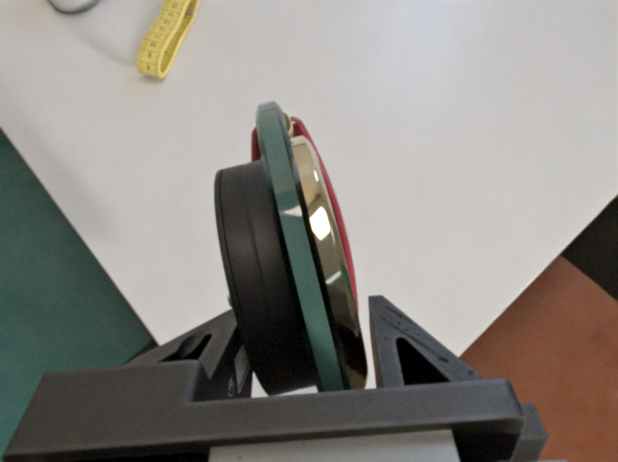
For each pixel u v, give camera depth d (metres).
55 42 0.402
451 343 0.314
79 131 0.364
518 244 0.352
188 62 0.405
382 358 0.113
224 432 0.075
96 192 0.342
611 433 0.586
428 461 0.071
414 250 0.343
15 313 0.584
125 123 0.371
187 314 0.308
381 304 0.128
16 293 0.594
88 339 0.569
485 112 0.408
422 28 0.449
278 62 0.414
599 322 0.637
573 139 0.403
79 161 0.352
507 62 0.438
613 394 0.604
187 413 0.079
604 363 0.618
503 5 0.474
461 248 0.347
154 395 0.082
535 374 0.602
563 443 0.573
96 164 0.352
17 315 0.583
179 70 0.400
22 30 0.405
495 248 0.349
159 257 0.324
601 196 0.379
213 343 0.109
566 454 0.568
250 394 0.128
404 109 0.402
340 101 0.400
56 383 0.086
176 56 0.407
